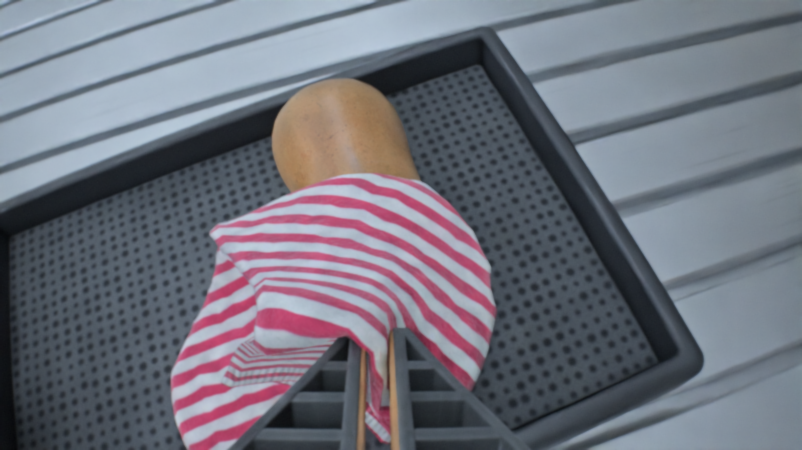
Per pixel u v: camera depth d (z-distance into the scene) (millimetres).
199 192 283
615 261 234
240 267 173
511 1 353
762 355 230
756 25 333
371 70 287
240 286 241
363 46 345
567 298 237
